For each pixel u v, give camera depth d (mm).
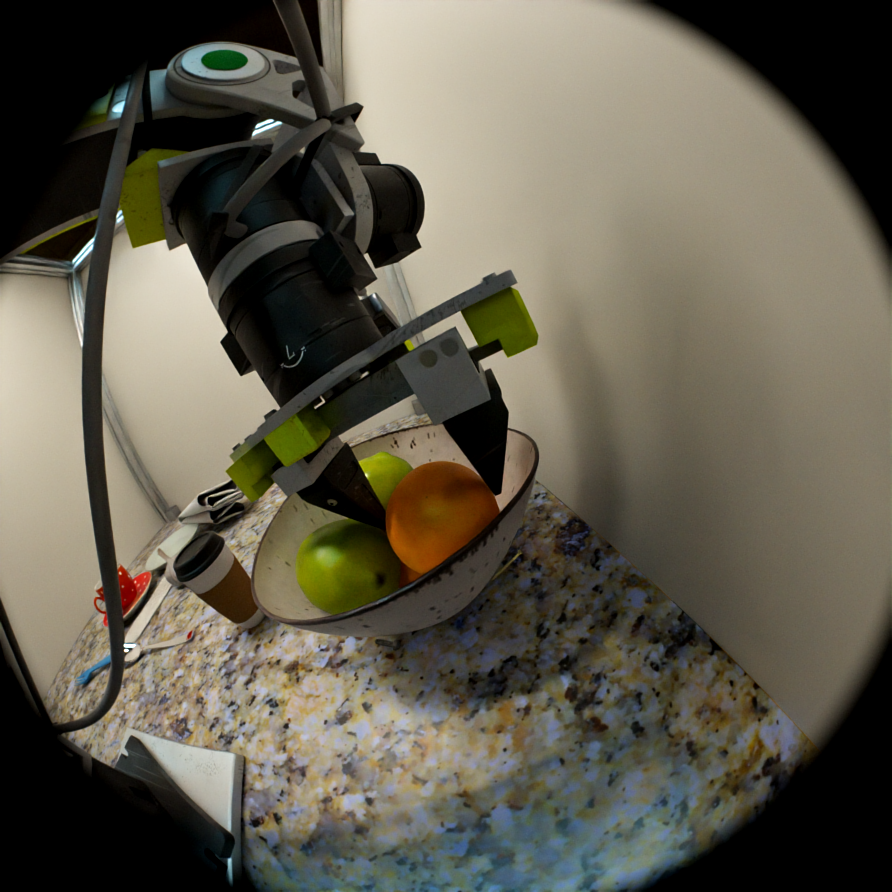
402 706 130
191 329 497
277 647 187
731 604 82
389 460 200
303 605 143
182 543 423
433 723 116
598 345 142
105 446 424
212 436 606
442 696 133
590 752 74
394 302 601
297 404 87
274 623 215
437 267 344
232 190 50
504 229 170
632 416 137
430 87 117
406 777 84
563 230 121
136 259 354
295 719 122
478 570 118
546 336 190
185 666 158
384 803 68
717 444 86
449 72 89
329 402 102
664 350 99
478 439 114
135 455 523
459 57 71
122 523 426
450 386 91
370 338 95
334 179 80
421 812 62
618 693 99
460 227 229
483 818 55
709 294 65
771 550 60
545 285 163
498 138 112
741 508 77
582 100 52
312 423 99
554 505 269
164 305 444
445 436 256
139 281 384
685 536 116
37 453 181
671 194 55
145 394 498
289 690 146
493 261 208
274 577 149
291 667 167
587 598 166
